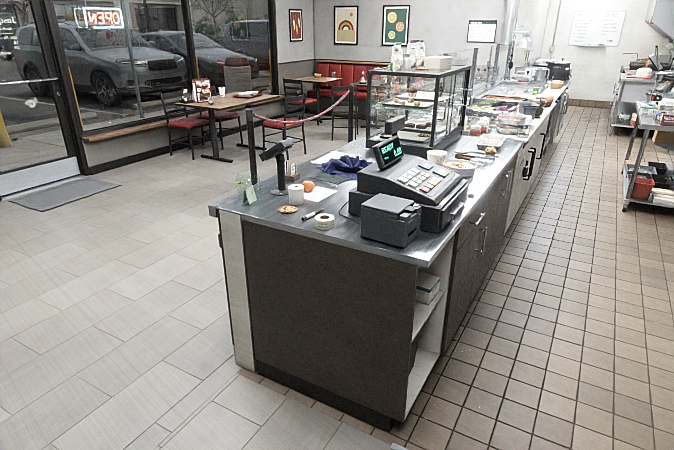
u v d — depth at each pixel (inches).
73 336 104.41
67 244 147.17
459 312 98.13
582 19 365.84
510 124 130.21
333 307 75.59
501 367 95.25
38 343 102.04
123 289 122.59
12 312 112.82
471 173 96.64
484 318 111.01
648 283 125.94
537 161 181.69
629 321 109.95
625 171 202.34
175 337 104.05
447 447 77.33
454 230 73.29
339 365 79.95
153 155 241.34
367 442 78.19
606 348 100.86
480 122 140.30
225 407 85.24
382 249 66.38
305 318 79.98
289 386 89.62
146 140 236.17
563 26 374.27
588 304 116.56
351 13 325.72
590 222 164.16
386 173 74.85
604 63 369.37
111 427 80.99
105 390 89.15
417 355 91.69
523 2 277.64
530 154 154.25
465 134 133.83
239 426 81.23
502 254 141.62
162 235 153.50
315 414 83.74
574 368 95.03
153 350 99.95
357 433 79.89
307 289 77.13
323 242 71.57
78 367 94.99
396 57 108.48
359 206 76.57
